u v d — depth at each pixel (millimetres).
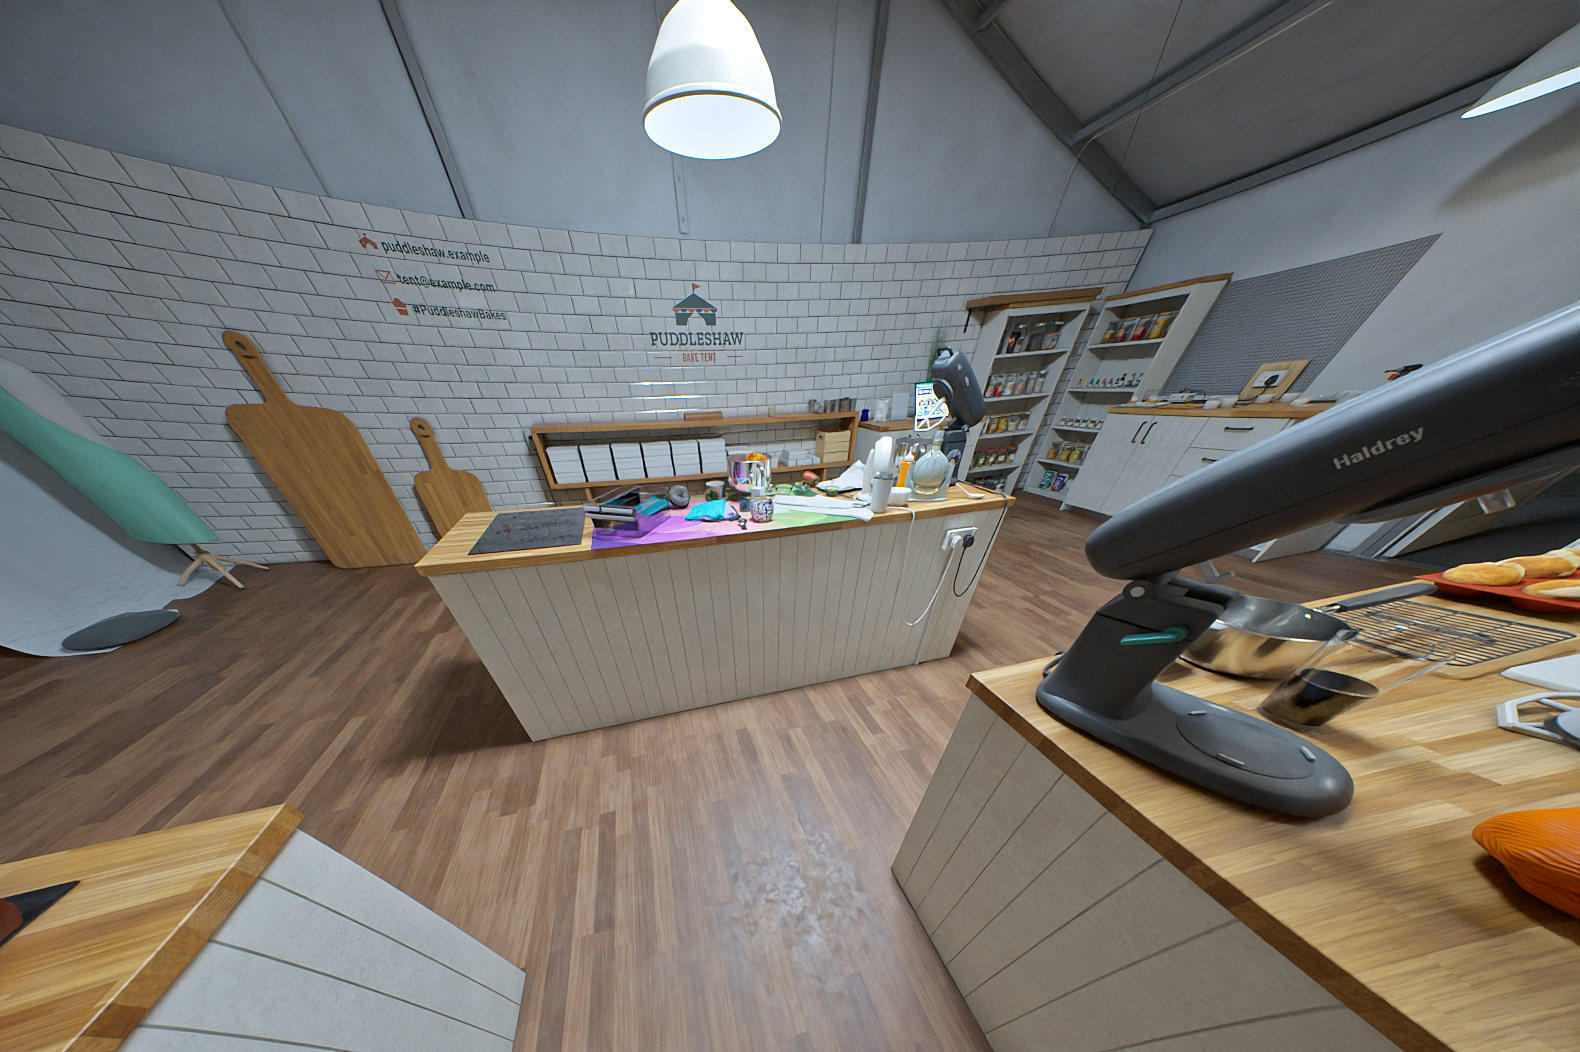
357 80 2601
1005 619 2733
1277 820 563
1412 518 3057
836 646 2091
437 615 2940
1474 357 394
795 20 2853
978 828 916
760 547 1617
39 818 1713
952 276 3708
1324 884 501
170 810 1708
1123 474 3926
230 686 2323
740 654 1943
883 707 2069
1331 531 3270
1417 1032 416
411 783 1762
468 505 3637
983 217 3671
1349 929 467
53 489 3027
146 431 3080
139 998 464
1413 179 3009
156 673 2427
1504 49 2733
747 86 1065
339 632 2766
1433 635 880
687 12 1033
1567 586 894
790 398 3904
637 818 1592
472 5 2558
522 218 2970
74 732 2072
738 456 1893
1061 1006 803
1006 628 2643
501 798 1685
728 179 3115
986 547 1951
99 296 2744
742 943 1244
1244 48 2882
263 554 3623
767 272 3331
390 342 3046
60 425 2689
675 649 1817
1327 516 461
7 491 2842
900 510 1716
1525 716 707
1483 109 2480
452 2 2542
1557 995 437
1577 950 466
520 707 1786
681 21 1036
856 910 1310
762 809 1610
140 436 3091
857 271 3489
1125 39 2963
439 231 2818
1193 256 3844
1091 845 663
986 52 3159
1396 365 3079
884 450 1674
